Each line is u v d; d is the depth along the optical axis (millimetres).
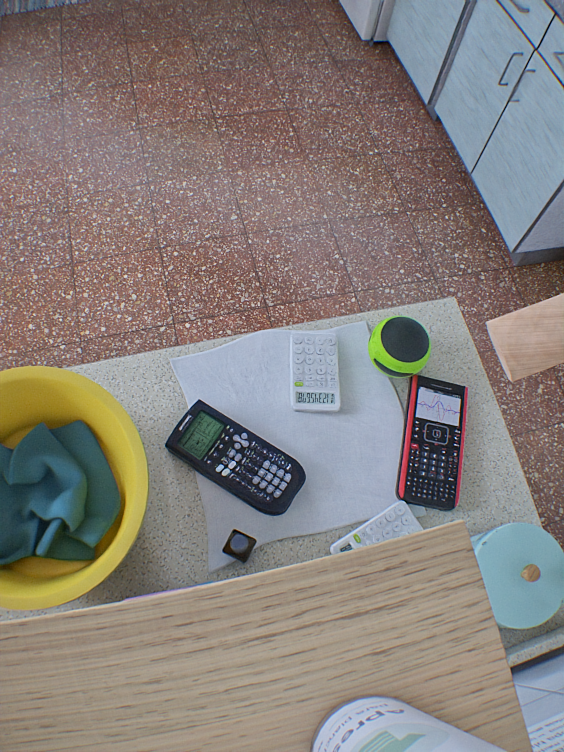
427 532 283
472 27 1806
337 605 265
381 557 276
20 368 690
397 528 742
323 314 1894
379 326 803
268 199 2068
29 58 2319
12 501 715
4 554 678
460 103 2021
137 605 257
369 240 2032
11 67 2289
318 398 811
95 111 2195
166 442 756
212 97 2271
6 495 717
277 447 790
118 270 1897
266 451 759
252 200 2060
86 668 242
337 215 2065
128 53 2362
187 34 2445
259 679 248
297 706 244
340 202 2092
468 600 270
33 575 684
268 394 820
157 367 823
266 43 2454
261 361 840
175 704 240
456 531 284
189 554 723
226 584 265
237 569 720
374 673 253
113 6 2514
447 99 2101
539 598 626
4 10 2453
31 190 2008
